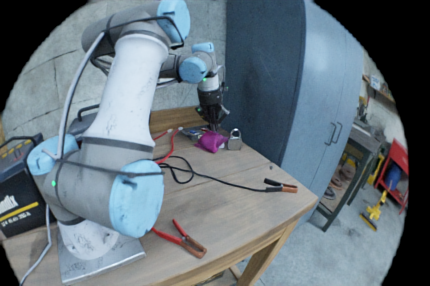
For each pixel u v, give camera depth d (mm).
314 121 593
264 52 520
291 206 424
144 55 165
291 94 496
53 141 205
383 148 1725
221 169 550
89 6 321
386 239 1117
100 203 156
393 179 1520
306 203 432
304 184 870
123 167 165
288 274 1073
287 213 405
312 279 1010
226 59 720
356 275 930
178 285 357
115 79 161
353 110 762
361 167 924
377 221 1361
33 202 280
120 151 162
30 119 468
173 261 306
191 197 446
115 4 380
